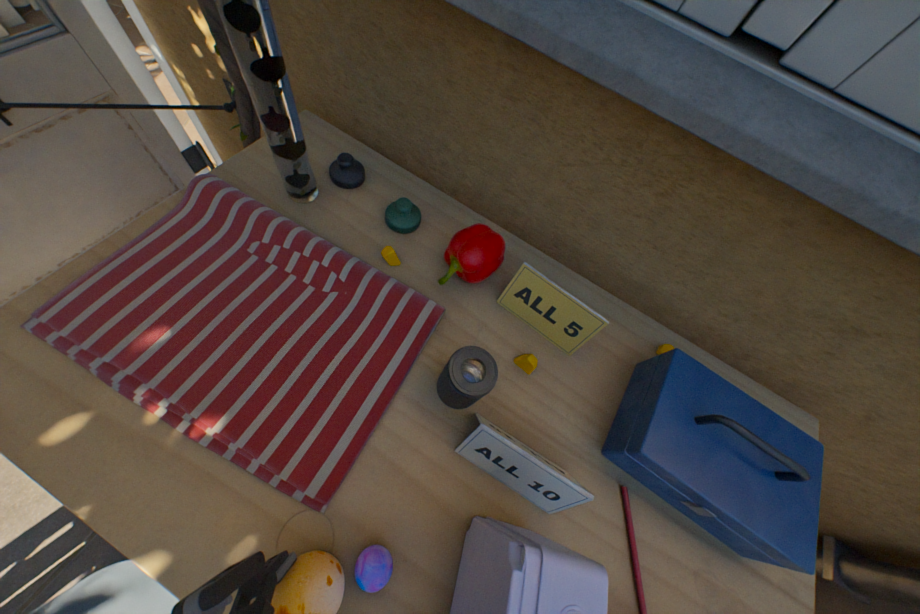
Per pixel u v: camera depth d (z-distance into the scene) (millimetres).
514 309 471
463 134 480
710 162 346
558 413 426
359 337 417
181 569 303
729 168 341
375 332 421
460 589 311
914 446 469
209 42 626
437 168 557
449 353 436
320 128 568
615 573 361
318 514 338
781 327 441
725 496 342
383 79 482
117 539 305
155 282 404
